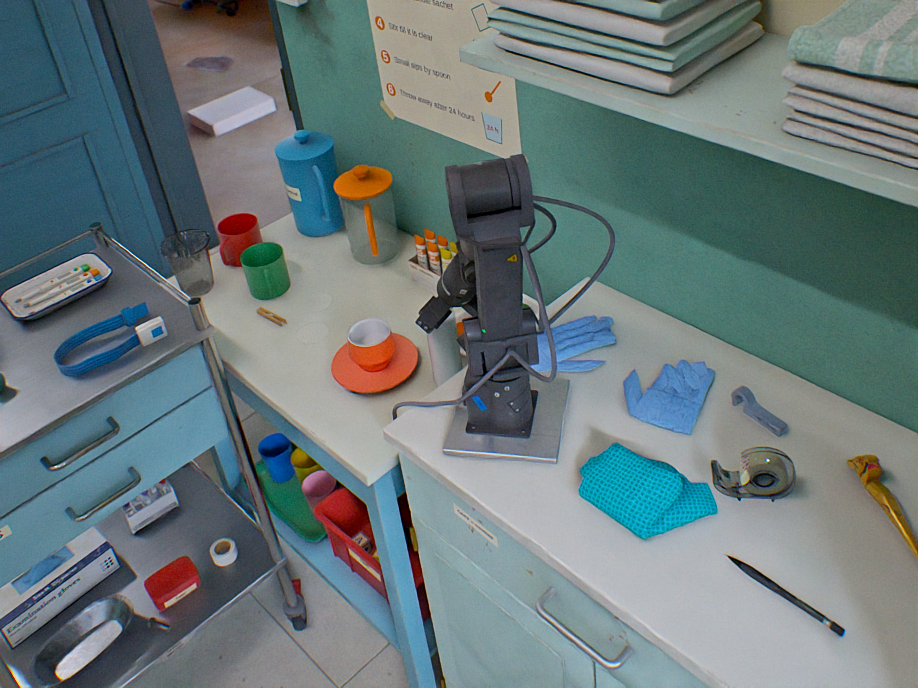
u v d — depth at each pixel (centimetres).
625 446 125.6
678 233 138.6
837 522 112.0
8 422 141.3
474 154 167.1
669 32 96.5
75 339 154.4
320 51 190.0
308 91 201.0
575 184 150.6
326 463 158.5
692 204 133.9
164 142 306.3
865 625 100.7
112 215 296.8
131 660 172.3
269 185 368.1
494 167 104.9
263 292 179.5
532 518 117.3
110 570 188.4
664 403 130.0
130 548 194.0
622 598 106.6
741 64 105.4
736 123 94.0
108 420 149.0
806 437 123.6
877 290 117.4
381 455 143.5
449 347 149.2
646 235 143.8
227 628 203.7
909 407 121.8
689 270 140.3
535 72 109.9
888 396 123.5
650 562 110.1
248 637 201.3
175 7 566.4
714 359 137.9
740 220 128.7
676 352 140.0
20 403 144.7
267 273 175.3
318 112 201.8
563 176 151.9
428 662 173.9
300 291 181.8
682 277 142.1
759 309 133.5
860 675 96.2
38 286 170.6
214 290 185.2
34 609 177.6
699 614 103.9
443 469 125.6
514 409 126.9
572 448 126.3
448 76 162.3
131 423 153.0
